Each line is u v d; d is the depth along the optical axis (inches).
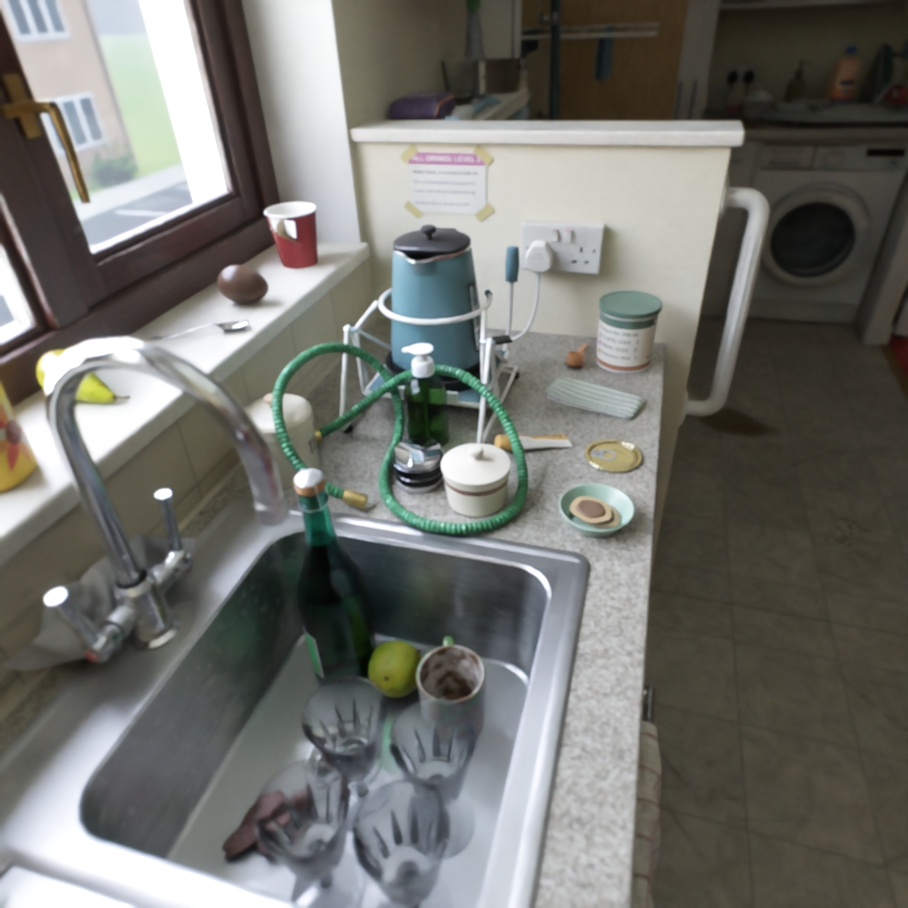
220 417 19.73
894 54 117.82
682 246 45.92
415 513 34.69
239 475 38.03
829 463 94.10
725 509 86.70
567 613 28.65
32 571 26.13
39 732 24.98
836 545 80.58
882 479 90.74
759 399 109.02
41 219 31.95
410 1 55.07
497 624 33.60
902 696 63.69
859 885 50.85
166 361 19.36
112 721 25.21
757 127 115.95
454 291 38.54
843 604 73.05
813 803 55.79
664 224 45.44
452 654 31.41
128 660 27.50
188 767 28.50
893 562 78.00
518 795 22.33
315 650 32.24
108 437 29.39
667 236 45.82
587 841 21.17
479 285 51.67
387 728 31.95
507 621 33.30
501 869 20.51
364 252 50.68
